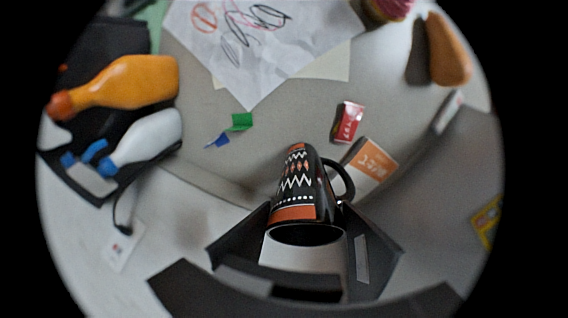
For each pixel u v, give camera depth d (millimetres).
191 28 75
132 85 64
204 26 76
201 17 64
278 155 218
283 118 168
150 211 166
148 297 61
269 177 263
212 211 238
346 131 148
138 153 121
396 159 156
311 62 105
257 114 171
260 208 90
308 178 106
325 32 73
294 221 73
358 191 218
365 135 151
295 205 84
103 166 62
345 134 151
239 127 169
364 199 252
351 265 51
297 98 143
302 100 144
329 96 130
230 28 82
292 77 124
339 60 93
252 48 103
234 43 98
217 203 257
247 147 219
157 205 183
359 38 64
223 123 191
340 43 77
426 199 100
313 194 88
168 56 95
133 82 63
